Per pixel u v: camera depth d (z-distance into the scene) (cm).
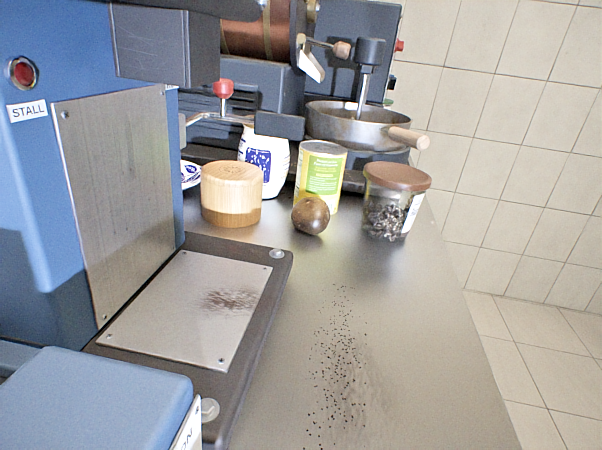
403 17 139.6
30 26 17.3
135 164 27.4
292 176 66.4
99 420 14.5
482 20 135.9
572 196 159.3
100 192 24.0
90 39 21.2
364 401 28.6
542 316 176.2
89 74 21.6
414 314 38.9
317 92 98.2
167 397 15.7
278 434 25.4
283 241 49.4
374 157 70.4
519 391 133.8
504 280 183.2
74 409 14.8
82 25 20.4
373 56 70.5
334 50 65.0
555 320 174.7
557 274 177.1
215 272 35.1
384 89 95.3
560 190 159.0
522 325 168.2
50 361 16.6
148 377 16.5
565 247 170.3
